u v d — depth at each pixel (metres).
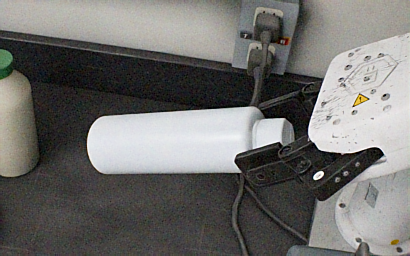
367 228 0.786
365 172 0.406
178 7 0.863
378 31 0.849
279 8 0.787
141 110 0.949
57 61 0.932
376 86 0.402
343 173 0.397
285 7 0.785
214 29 0.883
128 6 0.871
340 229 0.811
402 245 0.796
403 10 0.820
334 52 0.885
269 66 0.817
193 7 0.860
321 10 0.838
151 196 0.844
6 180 0.835
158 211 0.829
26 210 0.806
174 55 0.918
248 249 0.802
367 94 0.401
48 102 0.941
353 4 0.824
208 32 0.888
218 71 0.910
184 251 0.791
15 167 0.825
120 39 0.915
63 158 0.872
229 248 0.801
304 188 0.879
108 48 0.915
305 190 0.877
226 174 0.882
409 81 0.384
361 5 0.824
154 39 0.908
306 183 0.406
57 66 0.939
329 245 0.799
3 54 0.743
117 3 0.870
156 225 0.813
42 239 0.780
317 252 0.654
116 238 0.793
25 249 0.767
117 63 0.921
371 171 0.404
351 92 0.416
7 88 0.746
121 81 0.946
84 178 0.852
